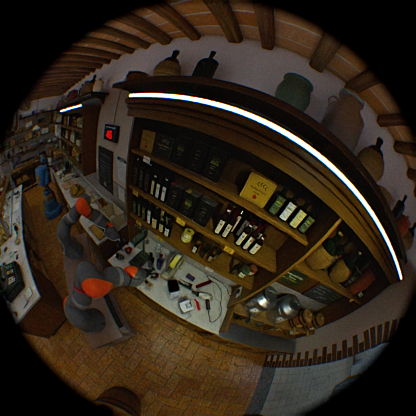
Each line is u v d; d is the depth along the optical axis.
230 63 0.454
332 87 0.275
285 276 1.079
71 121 1.045
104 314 0.698
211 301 1.241
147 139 0.773
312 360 0.584
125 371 0.633
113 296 1.379
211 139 0.790
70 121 1.025
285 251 0.847
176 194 0.866
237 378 0.935
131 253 1.325
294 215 0.655
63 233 0.693
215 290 1.364
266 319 1.057
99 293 0.415
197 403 0.481
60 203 1.874
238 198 0.699
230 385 0.817
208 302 1.176
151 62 0.541
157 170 0.869
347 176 0.519
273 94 0.499
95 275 0.446
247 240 0.832
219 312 1.160
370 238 0.352
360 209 0.329
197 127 0.511
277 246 0.975
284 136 0.374
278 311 0.982
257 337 1.113
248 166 0.791
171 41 0.379
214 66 0.407
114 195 1.556
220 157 0.661
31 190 1.501
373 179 0.276
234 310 1.080
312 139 0.490
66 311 0.327
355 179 0.445
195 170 0.748
